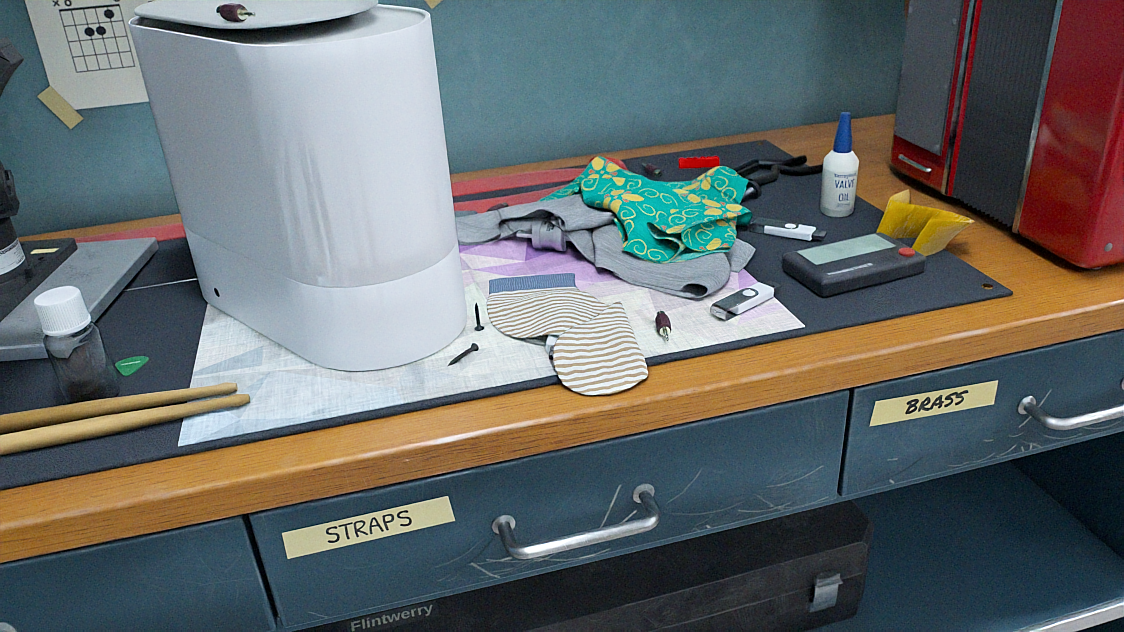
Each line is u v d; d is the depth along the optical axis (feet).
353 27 2.053
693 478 2.209
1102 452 3.366
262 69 1.845
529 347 2.245
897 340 2.203
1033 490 3.727
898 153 3.152
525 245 2.816
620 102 3.608
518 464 2.044
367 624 2.786
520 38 3.382
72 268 2.731
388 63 1.879
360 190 1.961
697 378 2.102
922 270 2.474
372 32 1.979
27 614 1.883
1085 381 2.438
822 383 2.159
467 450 1.971
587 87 3.542
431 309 2.185
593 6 3.399
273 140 1.925
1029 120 2.528
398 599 2.138
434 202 2.102
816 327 2.258
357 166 1.935
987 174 2.736
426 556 2.099
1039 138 2.479
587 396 2.061
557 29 3.403
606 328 2.230
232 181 2.133
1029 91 2.507
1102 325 2.333
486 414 2.019
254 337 2.375
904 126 3.073
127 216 3.299
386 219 2.015
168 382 2.197
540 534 2.161
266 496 1.889
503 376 2.129
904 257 2.458
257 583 2.005
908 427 2.331
